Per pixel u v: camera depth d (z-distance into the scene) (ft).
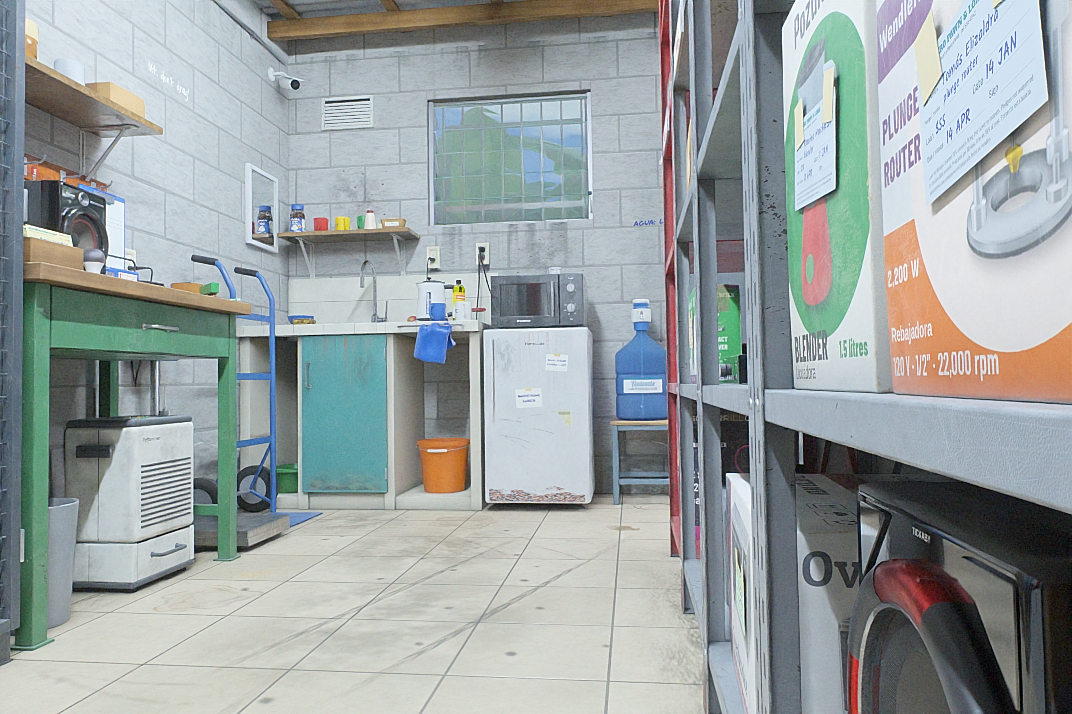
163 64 10.009
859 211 1.561
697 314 4.341
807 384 1.995
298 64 13.675
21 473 5.581
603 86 12.933
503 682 4.784
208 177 11.032
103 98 7.718
